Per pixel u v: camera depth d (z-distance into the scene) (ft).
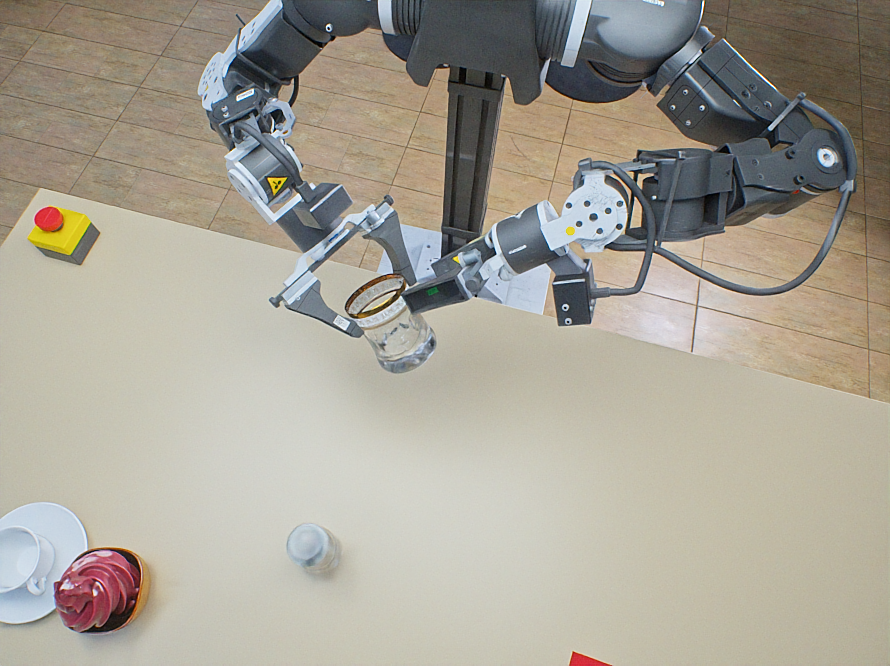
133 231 3.248
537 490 2.683
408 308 1.951
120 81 7.030
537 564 2.554
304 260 2.052
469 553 2.571
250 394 2.865
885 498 2.670
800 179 1.733
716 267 5.999
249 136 1.901
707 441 2.778
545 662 2.399
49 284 3.110
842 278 5.954
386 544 2.585
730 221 1.894
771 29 7.454
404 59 7.148
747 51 7.285
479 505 2.655
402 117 6.801
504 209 6.279
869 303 5.838
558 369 2.924
